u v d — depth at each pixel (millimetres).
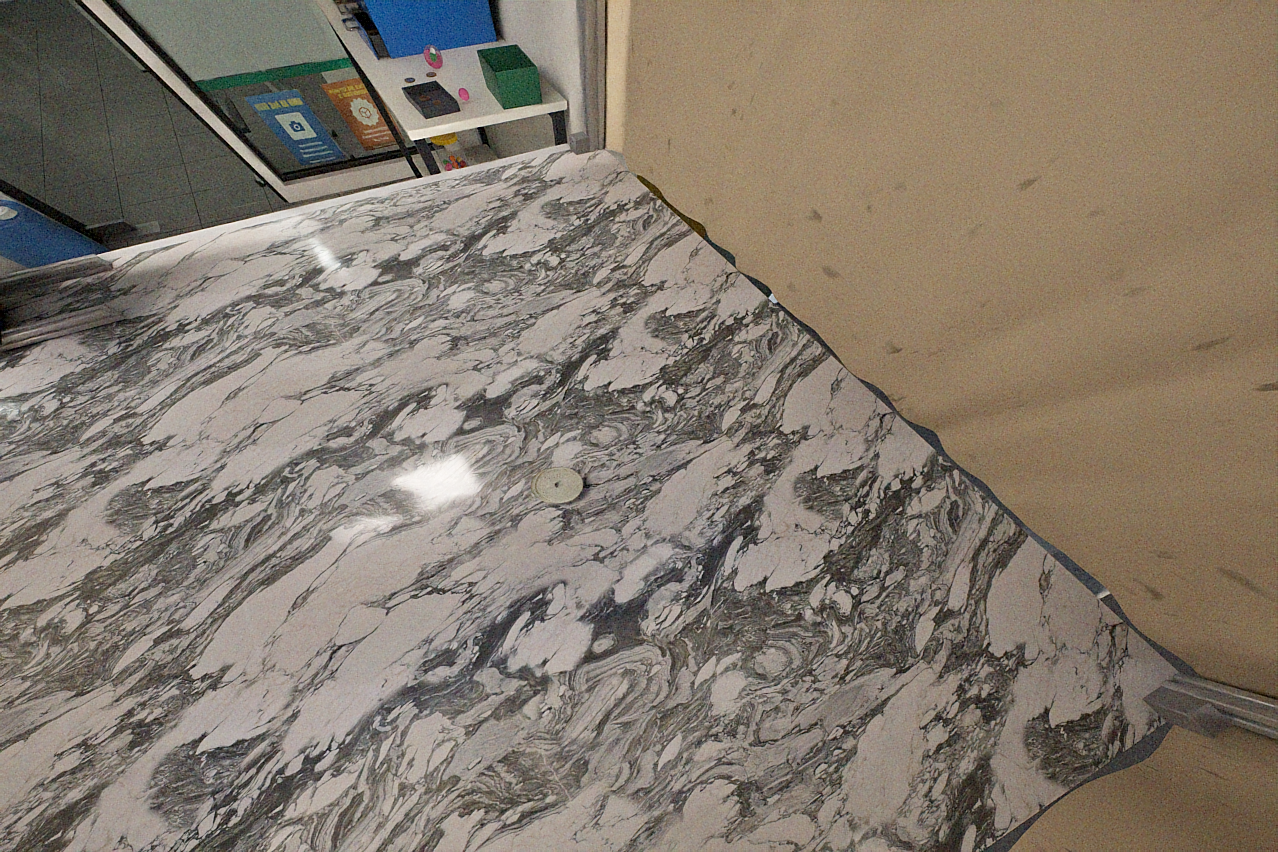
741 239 498
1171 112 186
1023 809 292
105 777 294
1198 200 193
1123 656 335
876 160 309
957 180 274
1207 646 305
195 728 307
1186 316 217
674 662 329
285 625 338
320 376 443
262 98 1361
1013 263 268
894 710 317
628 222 554
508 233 542
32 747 301
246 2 1144
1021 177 245
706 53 380
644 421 423
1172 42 179
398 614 342
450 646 333
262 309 482
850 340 433
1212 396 230
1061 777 300
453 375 445
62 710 311
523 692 319
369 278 505
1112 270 235
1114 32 190
